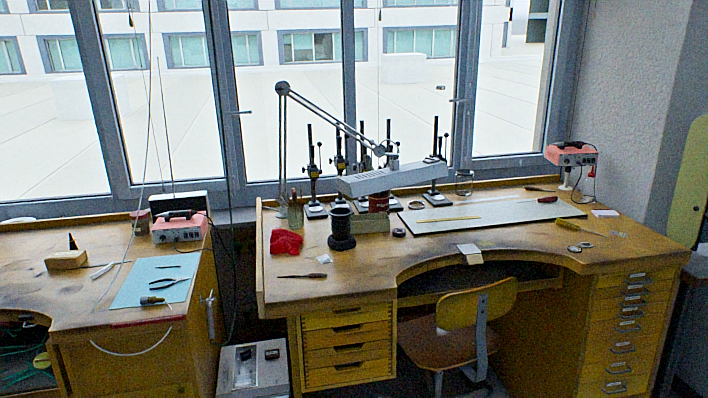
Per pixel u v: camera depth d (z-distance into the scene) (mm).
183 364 1435
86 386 1397
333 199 2161
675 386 2337
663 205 1970
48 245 1800
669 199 1965
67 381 1407
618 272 1617
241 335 2607
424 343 1899
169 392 1455
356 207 2056
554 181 2355
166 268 1602
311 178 1960
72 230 1926
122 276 1565
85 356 1363
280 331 2647
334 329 1587
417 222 1884
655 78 1859
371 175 1741
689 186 1746
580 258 1608
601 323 1714
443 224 1867
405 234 1799
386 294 1464
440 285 1782
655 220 1990
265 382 1766
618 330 1719
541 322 1984
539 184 2319
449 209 2012
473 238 1771
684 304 1787
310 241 1778
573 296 1750
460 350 1860
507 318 2281
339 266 1593
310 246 1739
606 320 1714
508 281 1665
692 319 2192
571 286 1757
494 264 1923
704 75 1791
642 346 1796
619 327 1738
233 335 2597
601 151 2293
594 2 2253
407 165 1849
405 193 2221
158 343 1361
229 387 1746
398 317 2415
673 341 1852
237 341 2616
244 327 2593
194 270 1585
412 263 1601
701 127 1678
